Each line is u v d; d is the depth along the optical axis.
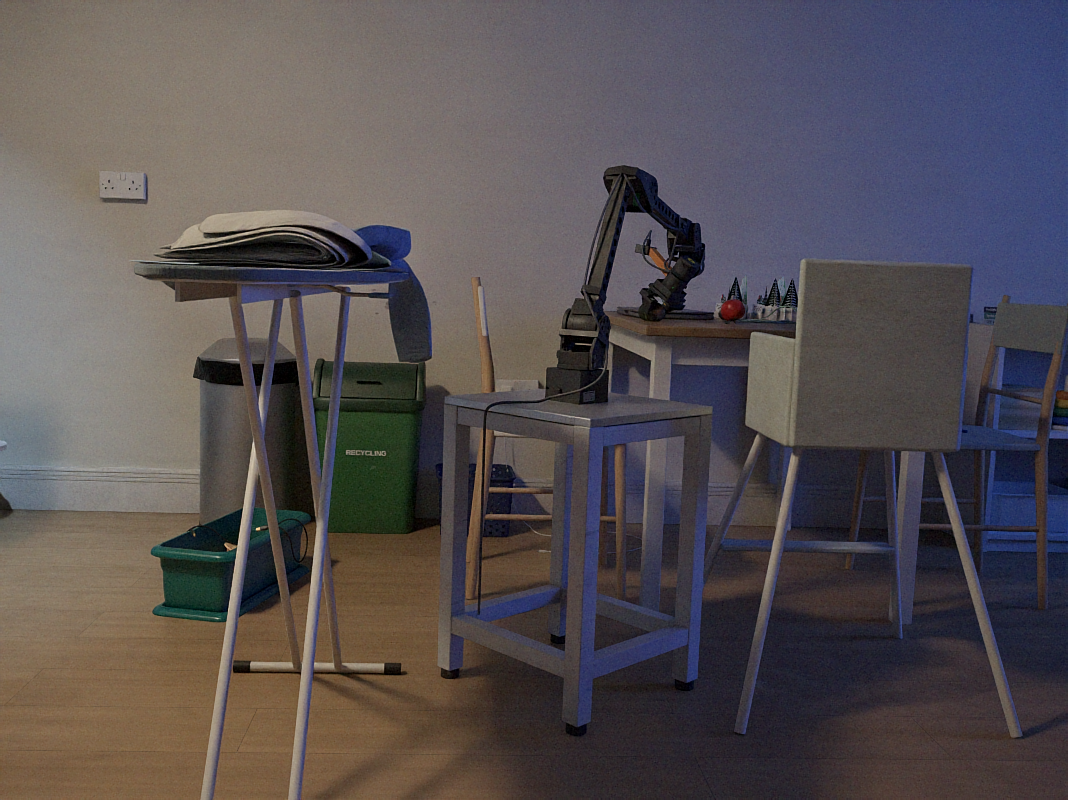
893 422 2.067
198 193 3.524
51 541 3.201
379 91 3.515
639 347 2.868
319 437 3.379
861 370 2.051
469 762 1.845
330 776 1.776
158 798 1.683
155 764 1.797
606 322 2.159
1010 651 2.516
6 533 3.276
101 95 3.471
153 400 3.596
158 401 3.598
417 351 2.277
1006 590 3.032
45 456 3.600
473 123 3.542
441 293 3.603
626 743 1.943
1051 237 3.688
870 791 1.790
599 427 1.909
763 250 3.642
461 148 3.550
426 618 2.608
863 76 3.590
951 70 3.602
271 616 2.582
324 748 1.880
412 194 3.559
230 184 3.525
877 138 3.617
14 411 3.577
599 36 3.530
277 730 1.946
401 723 1.995
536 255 3.604
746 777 1.825
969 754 1.947
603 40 3.532
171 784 1.730
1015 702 2.202
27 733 1.898
